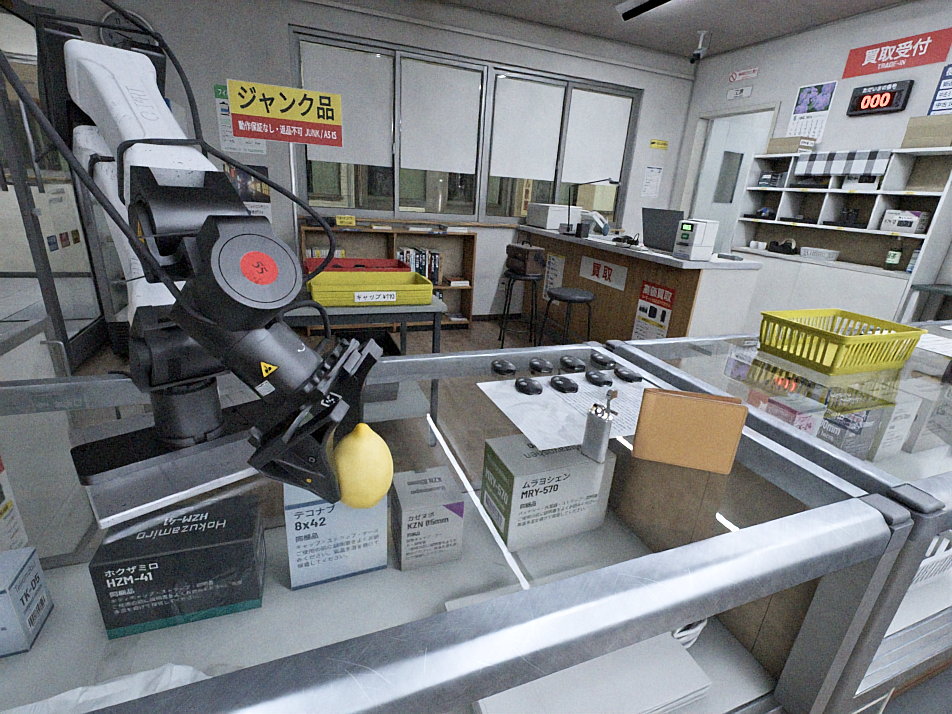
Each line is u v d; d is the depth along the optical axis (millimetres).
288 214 3593
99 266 2816
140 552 612
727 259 2757
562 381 745
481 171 4071
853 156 3035
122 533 641
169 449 474
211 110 3200
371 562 764
